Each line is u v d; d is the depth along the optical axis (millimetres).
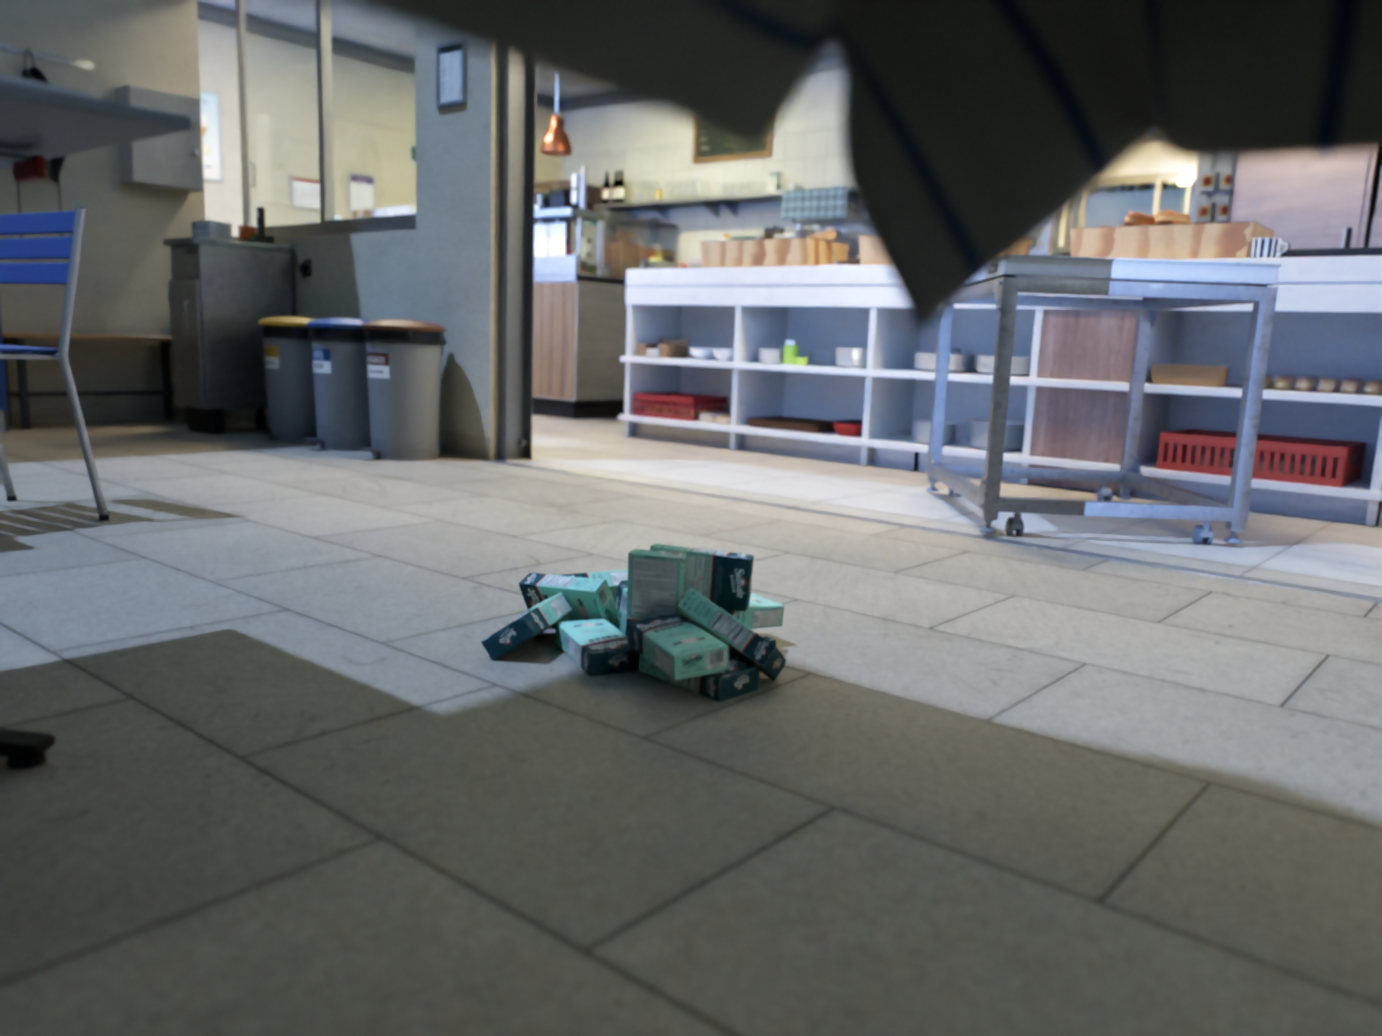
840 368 4736
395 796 1196
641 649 1626
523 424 4492
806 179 8471
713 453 5014
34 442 4404
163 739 1333
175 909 949
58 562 2271
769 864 1073
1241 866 1108
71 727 1361
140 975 852
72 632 1771
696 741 1396
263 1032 789
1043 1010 852
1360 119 480
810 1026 820
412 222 4655
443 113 4339
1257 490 3773
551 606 1782
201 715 1420
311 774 1246
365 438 4555
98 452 4158
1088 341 4057
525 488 3633
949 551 2789
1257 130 508
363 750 1323
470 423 4444
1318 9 484
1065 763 1370
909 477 4371
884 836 1145
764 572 2445
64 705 1437
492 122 4159
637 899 996
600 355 6810
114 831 1089
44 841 1063
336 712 1450
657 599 1731
